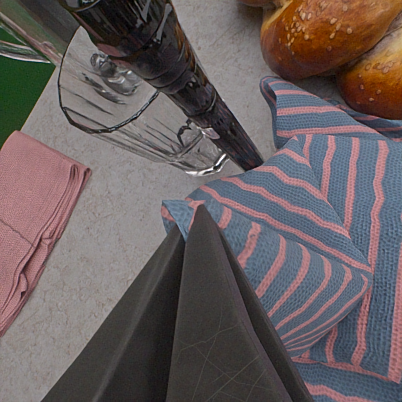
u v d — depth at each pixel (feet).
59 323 0.902
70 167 0.955
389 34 0.531
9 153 1.129
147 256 0.817
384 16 0.496
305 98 0.607
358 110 0.602
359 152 0.557
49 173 1.027
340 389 0.521
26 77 2.177
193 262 0.173
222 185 0.578
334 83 0.692
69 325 0.884
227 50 0.845
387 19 0.499
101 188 0.950
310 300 0.360
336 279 0.387
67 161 0.969
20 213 1.038
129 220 0.872
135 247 0.841
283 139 0.629
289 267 0.322
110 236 0.891
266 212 0.548
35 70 2.200
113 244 0.879
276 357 0.178
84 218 0.954
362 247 0.532
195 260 0.173
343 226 0.525
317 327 0.416
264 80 0.677
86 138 1.031
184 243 0.212
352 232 0.546
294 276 0.329
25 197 1.057
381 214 0.520
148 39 0.243
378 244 0.514
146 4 0.229
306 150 0.573
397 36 0.527
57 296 0.930
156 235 0.819
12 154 1.125
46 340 0.908
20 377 0.916
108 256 0.877
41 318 0.937
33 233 0.977
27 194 1.056
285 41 0.573
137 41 0.241
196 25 0.916
